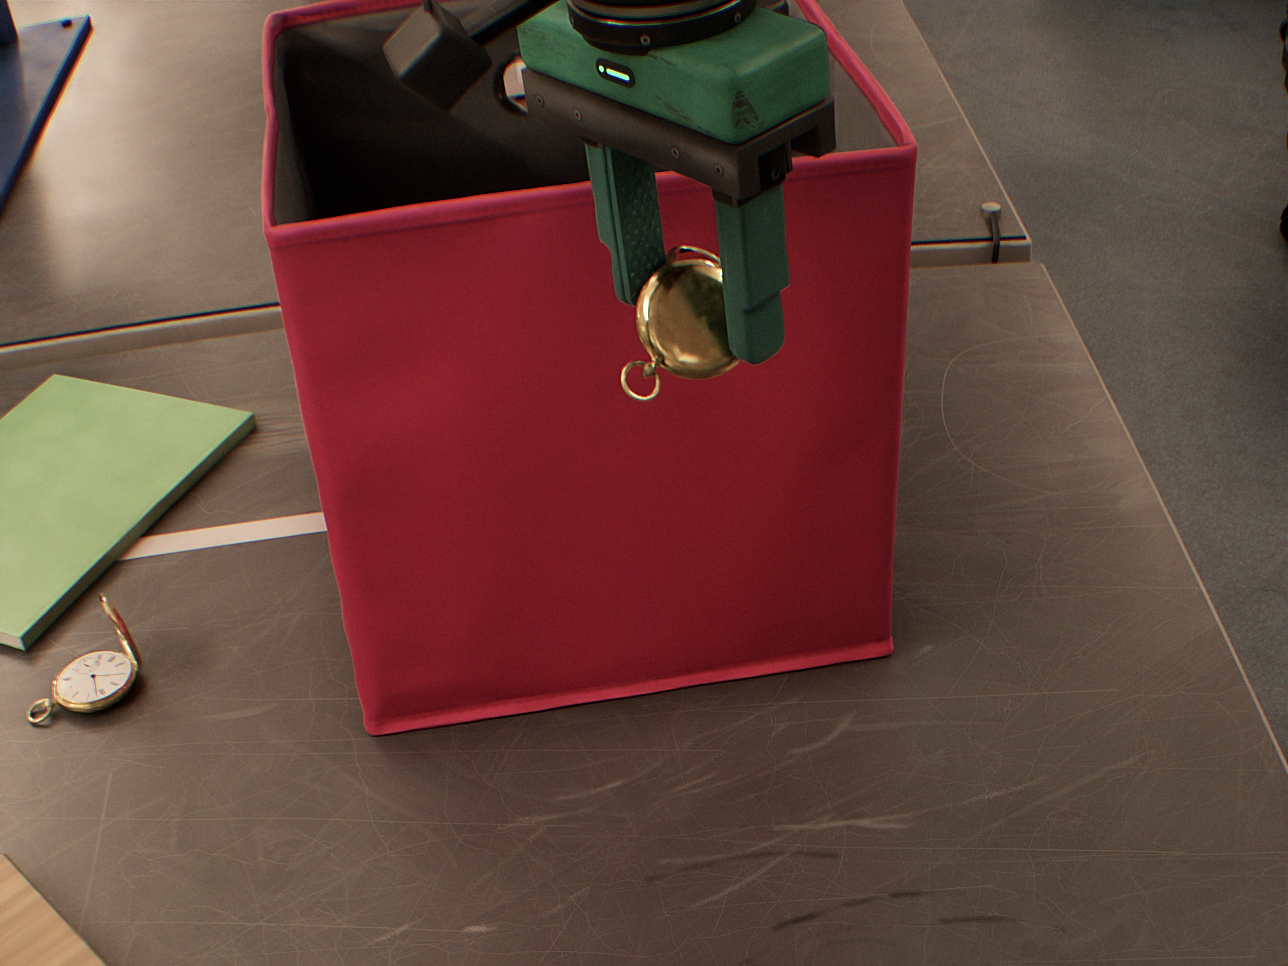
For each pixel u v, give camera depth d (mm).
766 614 898
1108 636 951
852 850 847
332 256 704
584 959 803
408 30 534
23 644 944
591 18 555
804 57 560
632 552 854
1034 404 1100
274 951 805
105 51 1547
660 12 547
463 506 807
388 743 895
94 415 1087
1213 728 904
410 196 962
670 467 823
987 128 3280
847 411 819
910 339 1150
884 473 852
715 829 856
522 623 867
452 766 884
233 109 1430
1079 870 839
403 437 773
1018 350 1143
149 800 869
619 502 831
